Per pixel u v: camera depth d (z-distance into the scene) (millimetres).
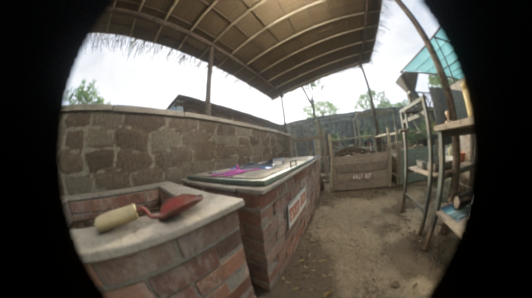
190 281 189
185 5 664
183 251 206
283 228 664
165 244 175
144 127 702
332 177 2053
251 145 1977
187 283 180
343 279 458
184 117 1049
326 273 555
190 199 312
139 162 655
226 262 305
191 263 211
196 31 1106
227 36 1392
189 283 184
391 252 444
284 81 2994
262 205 513
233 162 1609
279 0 947
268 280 496
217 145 1407
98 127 325
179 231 193
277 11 1128
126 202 416
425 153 1023
